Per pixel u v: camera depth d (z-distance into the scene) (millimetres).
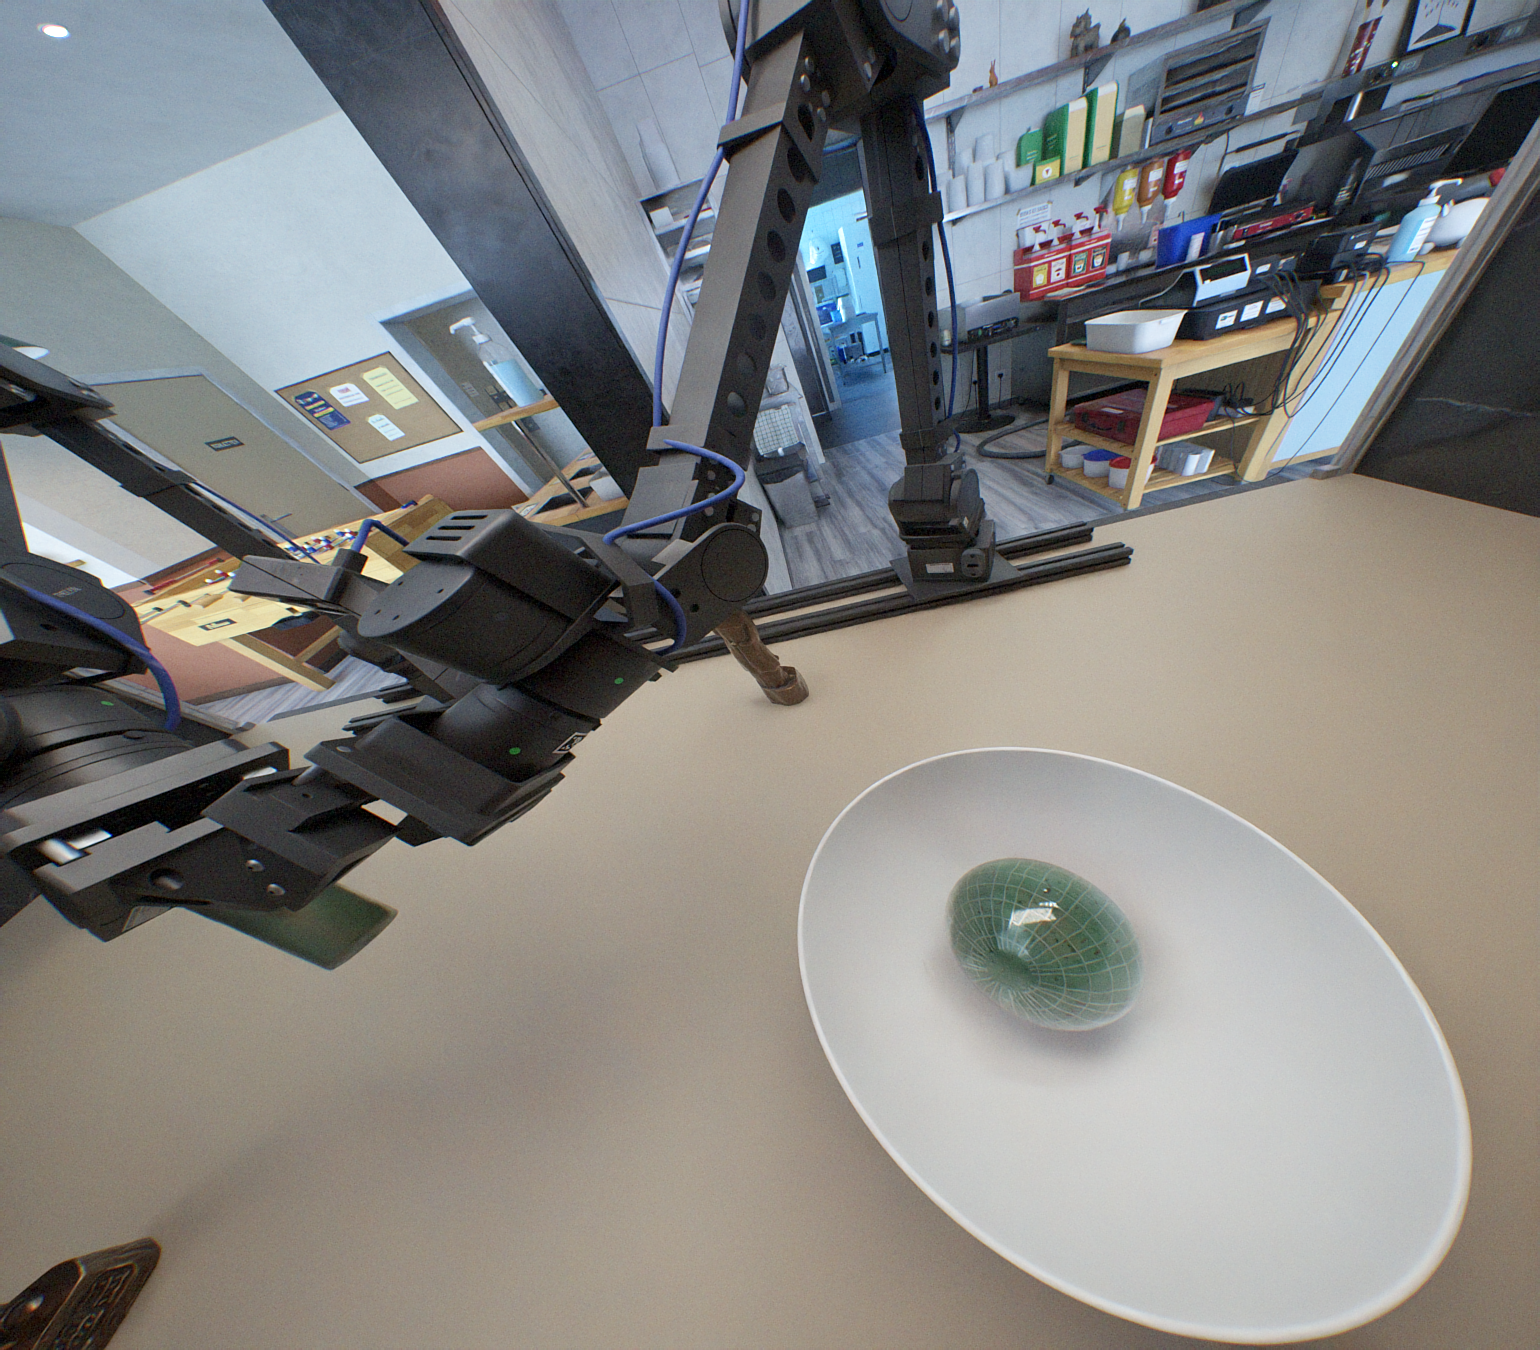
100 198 2563
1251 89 2545
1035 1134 210
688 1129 281
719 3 244
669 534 227
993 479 2870
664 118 2486
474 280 721
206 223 2760
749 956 349
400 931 444
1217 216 2748
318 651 3115
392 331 3276
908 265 364
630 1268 244
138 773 183
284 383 3420
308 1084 356
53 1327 259
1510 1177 202
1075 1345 197
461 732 195
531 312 757
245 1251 288
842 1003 240
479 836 194
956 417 4039
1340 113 2734
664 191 2053
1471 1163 147
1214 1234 165
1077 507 2336
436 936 429
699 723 571
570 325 775
